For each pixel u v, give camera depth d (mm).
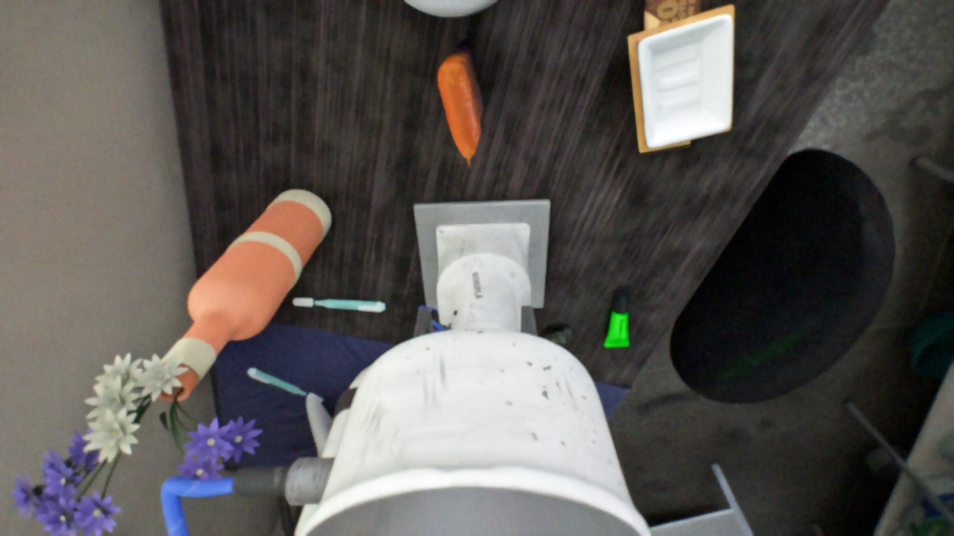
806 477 2237
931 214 1381
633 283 642
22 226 404
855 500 2365
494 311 453
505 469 71
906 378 1813
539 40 461
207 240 601
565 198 564
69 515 260
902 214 1381
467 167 541
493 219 570
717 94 436
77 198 460
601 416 111
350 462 95
